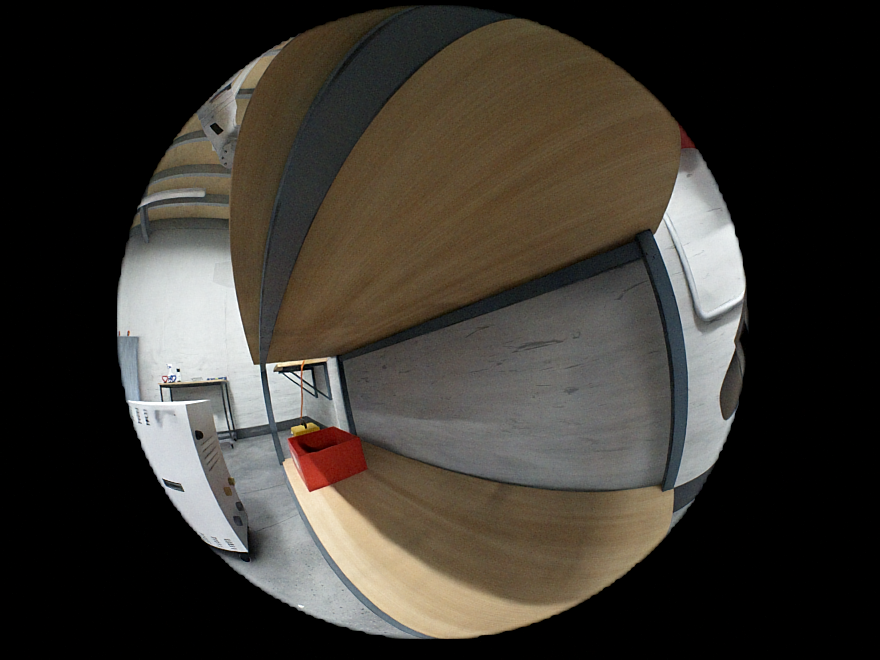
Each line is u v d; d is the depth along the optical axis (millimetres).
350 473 813
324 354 1241
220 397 2028
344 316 517
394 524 472
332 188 144
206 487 310
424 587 231
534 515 397
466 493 584
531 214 237
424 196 181
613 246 380
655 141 88
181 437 316
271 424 1011
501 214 230
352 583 239
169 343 1578
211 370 2026
